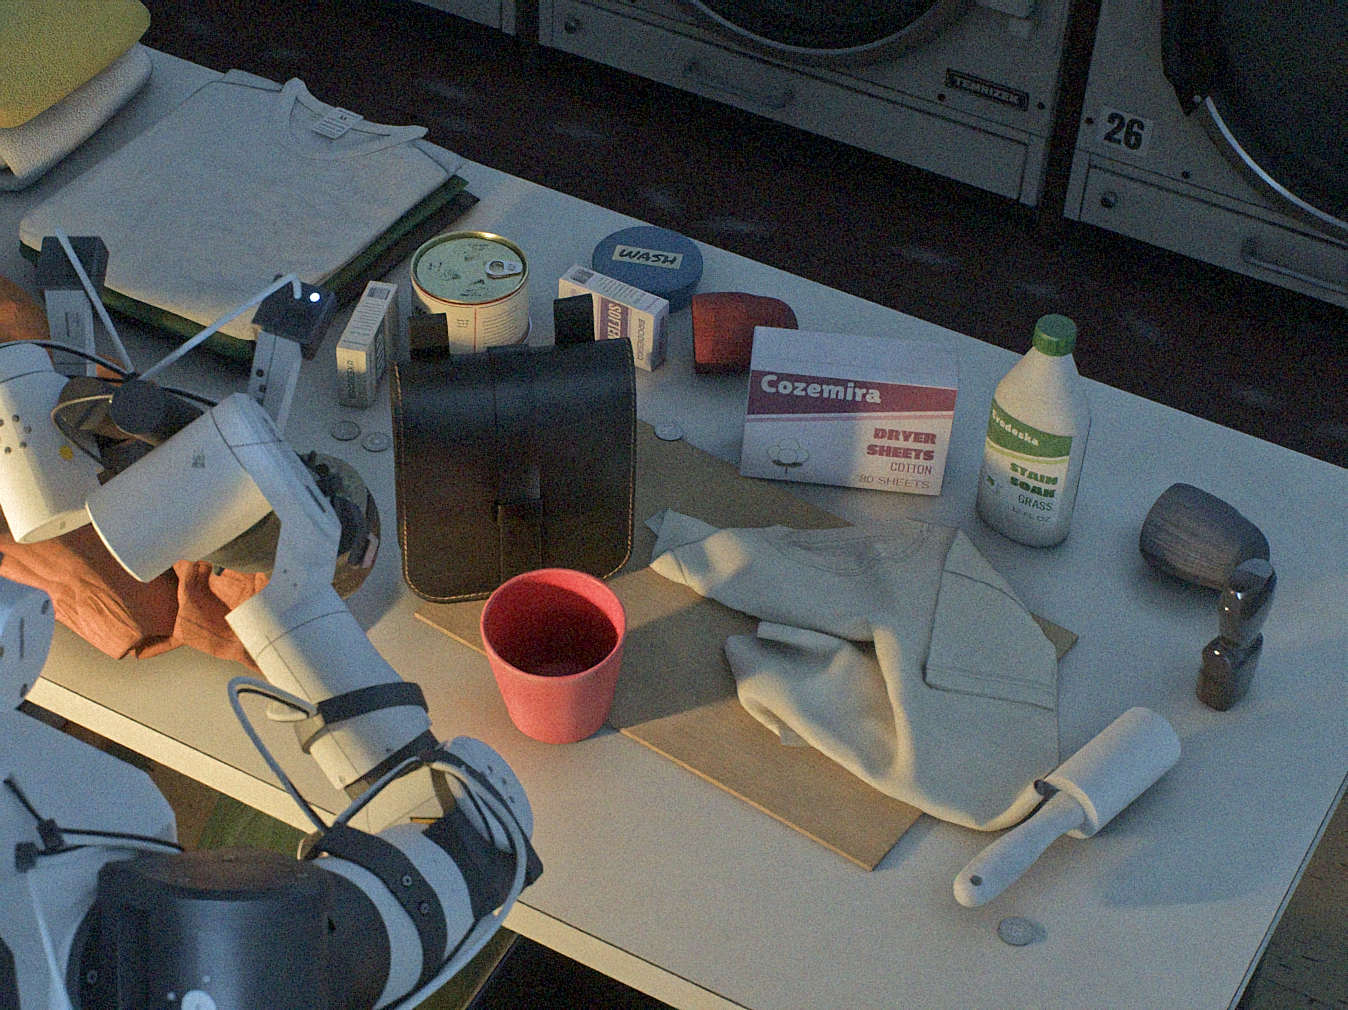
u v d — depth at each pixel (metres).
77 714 2.058
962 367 2.324
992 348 2.343
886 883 1.905
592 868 1.914
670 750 1.992
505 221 2.477
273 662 1.634
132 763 3.148
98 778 1.432
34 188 2.514
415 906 1.468
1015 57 3.698
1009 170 3.812
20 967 1.351
